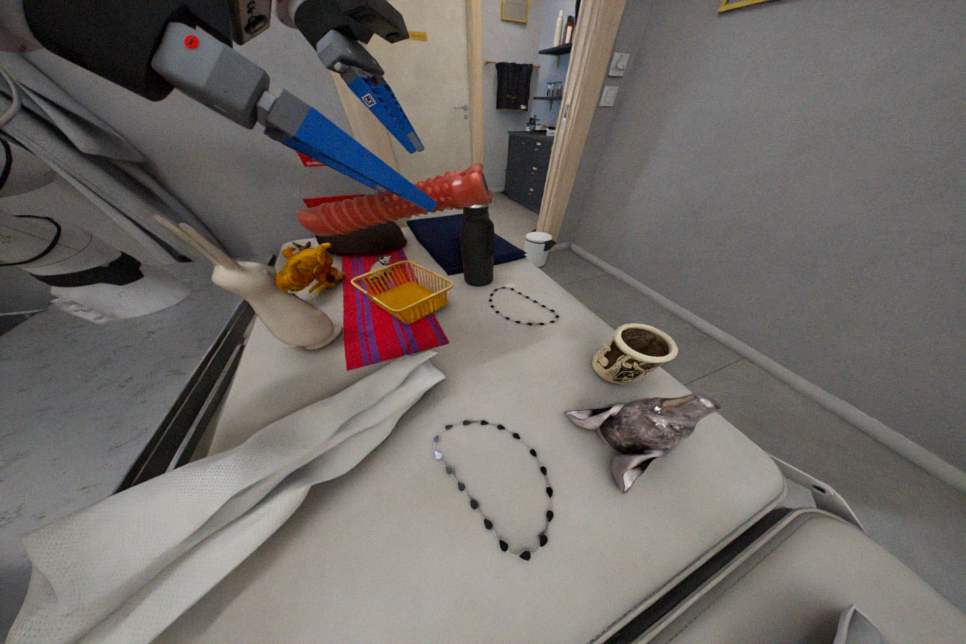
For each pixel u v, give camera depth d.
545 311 0.547
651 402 0.276
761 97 0.825
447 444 0.327
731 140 0.927
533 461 0.314
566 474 0.303
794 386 1.019
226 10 0.128
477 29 2.033
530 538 0.259
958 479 0.747
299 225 1.153
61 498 0.290
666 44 0.994
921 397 0.758
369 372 0.412
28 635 0.159
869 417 0.864
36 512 0.280
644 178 1.266
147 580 0.192
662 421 0.257
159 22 0.112
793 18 0.718
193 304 0.568
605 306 1.429
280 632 0.209
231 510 0.228
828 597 0.234
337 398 0.304
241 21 0.145
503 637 0.212
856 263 0.775
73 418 0.362
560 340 0.478
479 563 0.244
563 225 1.788
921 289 0.693
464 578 0.236
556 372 0.420
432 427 0.344
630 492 0.292
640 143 1.222
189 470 0.230
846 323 0.839
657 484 0.299
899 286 0.722
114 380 0.412
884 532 0.677
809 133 0.765
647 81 1.099
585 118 1.229
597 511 0.278
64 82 0.665
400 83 2.179
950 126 0.584
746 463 0.321
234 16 0.138
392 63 2.067
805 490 0.749
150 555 0.194
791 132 0.796
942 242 0.643
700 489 0.298
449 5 1.933
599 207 1.589
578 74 1.101
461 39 2.102
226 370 0.898
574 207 1.689
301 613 0.217
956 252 0.631
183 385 0.407
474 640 0.210
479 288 0.609
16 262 0.410
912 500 0.735
